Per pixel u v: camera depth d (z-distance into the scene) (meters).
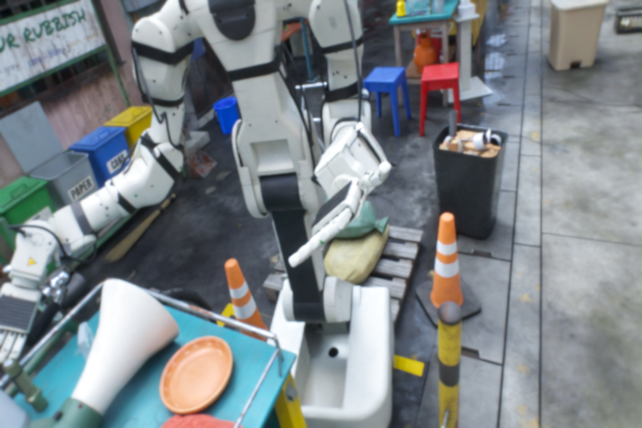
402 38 5.846
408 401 1.712
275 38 0.891
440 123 3.584
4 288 0.898
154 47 0.906
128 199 1.041
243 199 3.296
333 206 0.587
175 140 1.063
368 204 2.346
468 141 2.274
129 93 3.877
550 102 3.454
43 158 2.996
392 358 1.695
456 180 2.264
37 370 2.307
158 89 0.965
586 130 3.005
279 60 0.938
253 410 0.762
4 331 0.884
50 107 3.228
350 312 1.633
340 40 0.866
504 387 1.667
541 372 1.684
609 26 4.515
